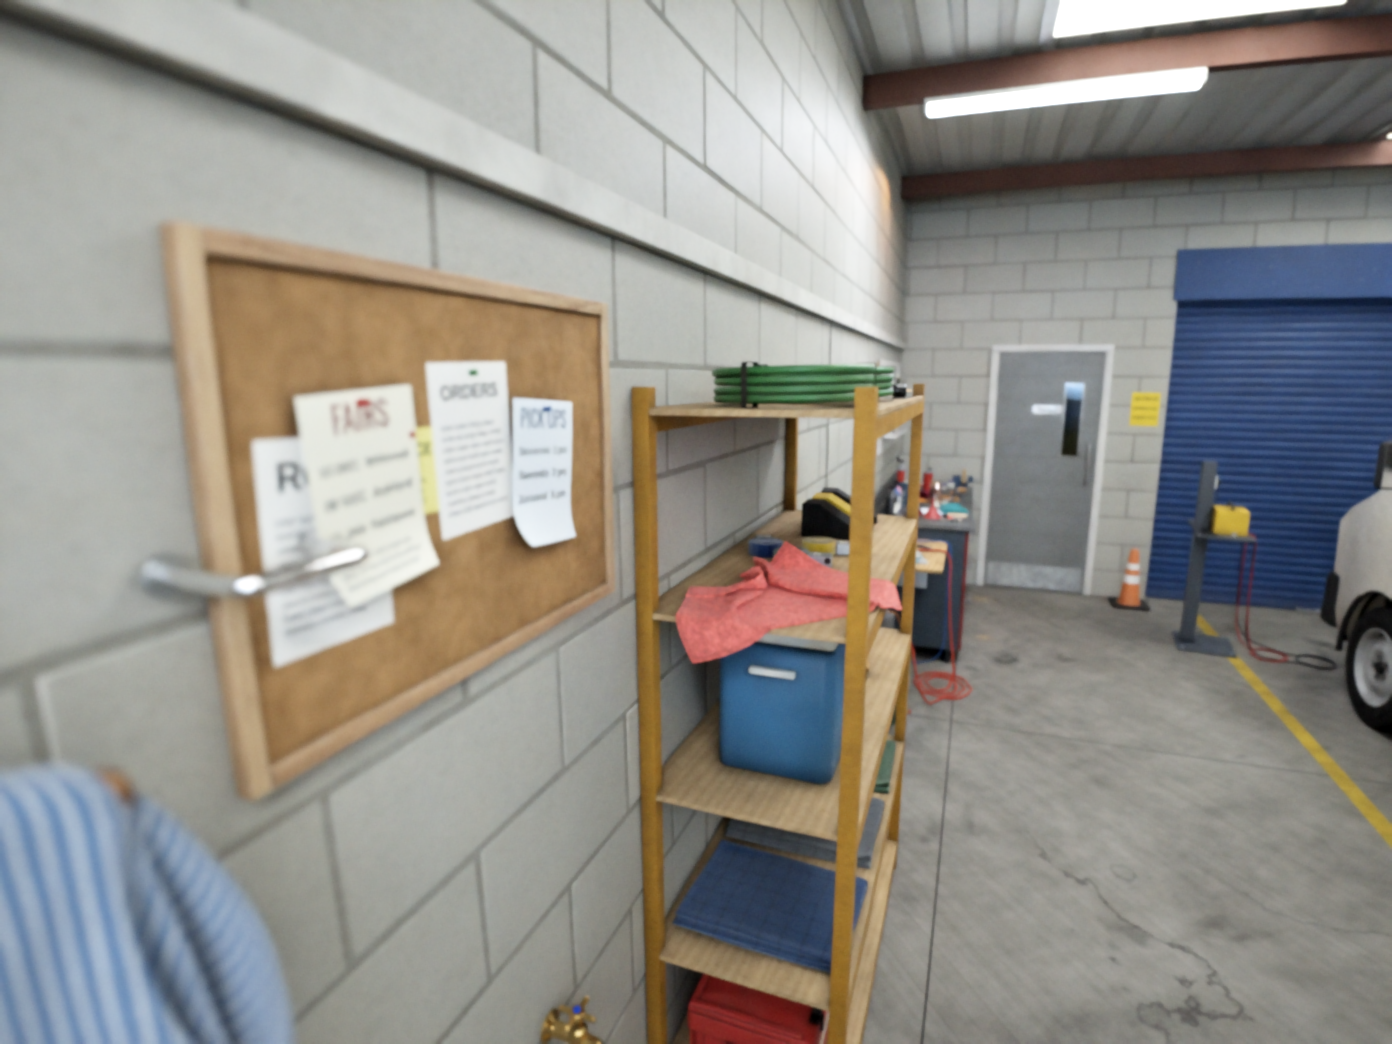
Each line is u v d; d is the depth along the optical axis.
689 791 1.468
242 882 0.637
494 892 1.010
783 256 2.250
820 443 2.973
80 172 0.483
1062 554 5.798
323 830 0.723
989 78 3.222
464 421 0.864
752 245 1.946
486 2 0.871
